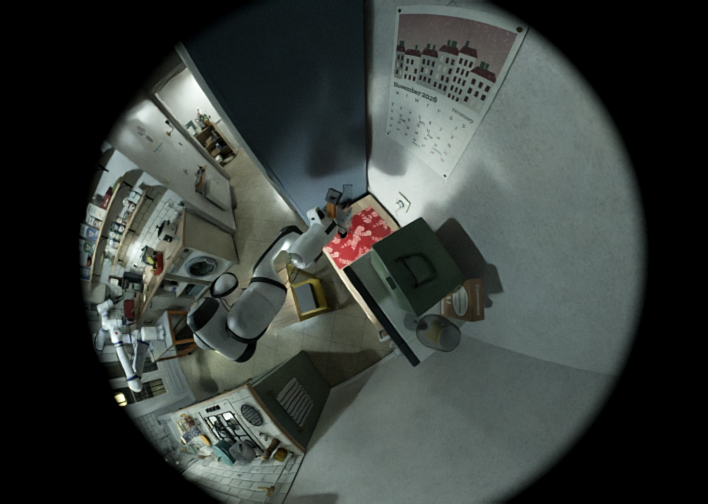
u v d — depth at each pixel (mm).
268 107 233
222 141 2028
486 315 533
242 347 261
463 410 347
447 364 705
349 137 485
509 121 132
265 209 1900
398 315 452
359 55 198
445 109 219
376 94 327
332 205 429
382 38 138
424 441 301
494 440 147
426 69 163
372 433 468
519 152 155
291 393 735
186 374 1101
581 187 75
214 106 393
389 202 788
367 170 757
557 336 193
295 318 753
